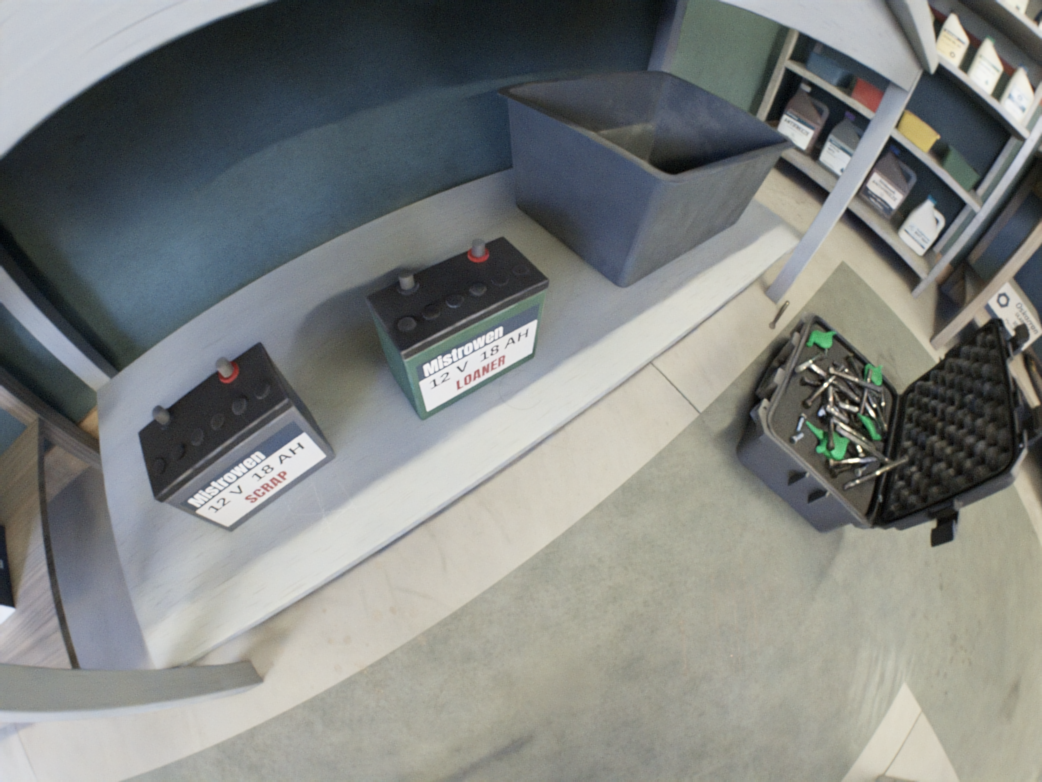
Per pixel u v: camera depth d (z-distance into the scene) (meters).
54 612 0.281
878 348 0.912
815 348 0.726
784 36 0.977
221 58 0.358
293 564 0.421
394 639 0.554
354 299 0.618
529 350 0.545
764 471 0.682
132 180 0.393
